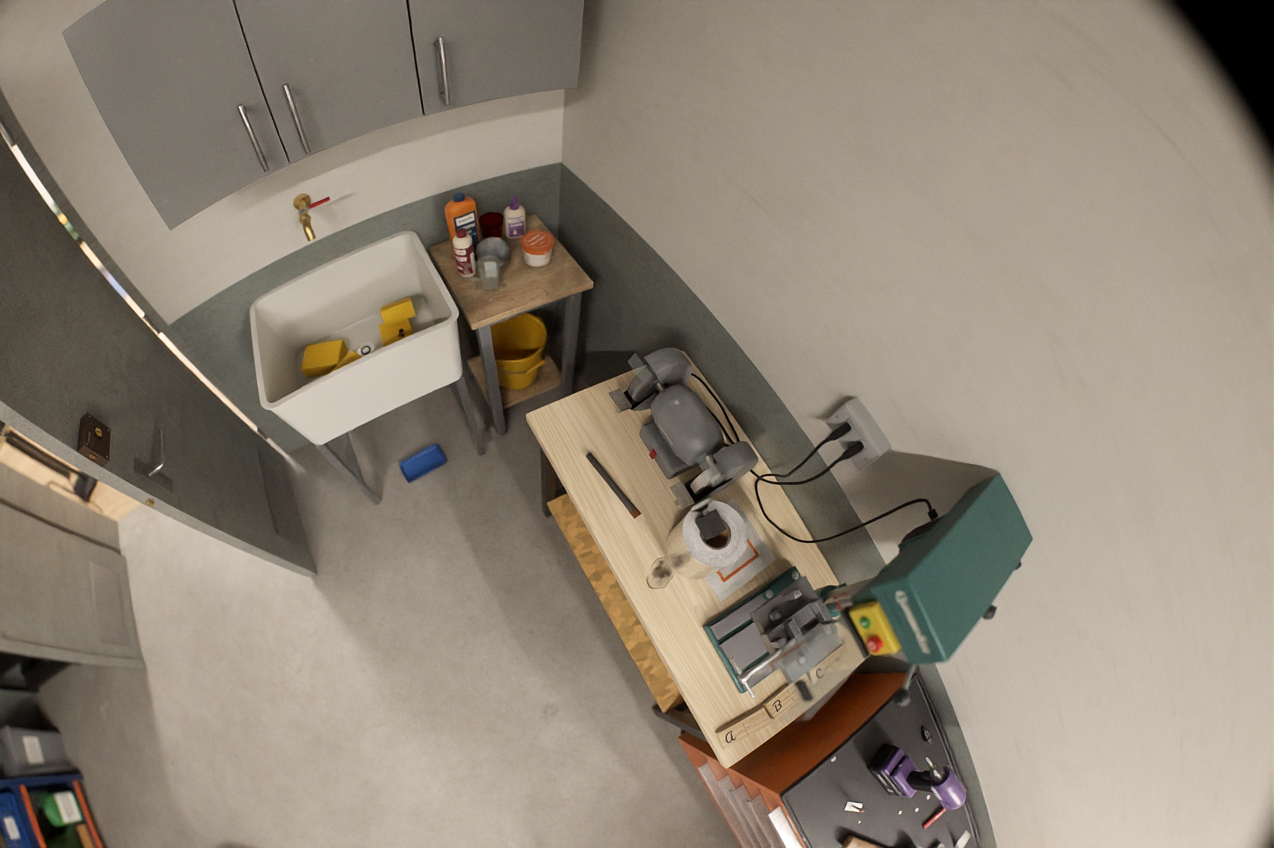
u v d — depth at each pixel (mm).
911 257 513
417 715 1598
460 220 1196
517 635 1735
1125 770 271
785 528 1096
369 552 1808
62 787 1051
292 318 1296
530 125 1113
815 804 729
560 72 731
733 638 966
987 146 290
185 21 237
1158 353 193
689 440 973
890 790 709
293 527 1695
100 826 1103
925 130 358
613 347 1698
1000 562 462
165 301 931
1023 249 331
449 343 1219
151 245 756
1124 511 304
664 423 1012
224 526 1136
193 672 1540
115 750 1310
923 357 587
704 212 890
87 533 1435
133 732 1373
